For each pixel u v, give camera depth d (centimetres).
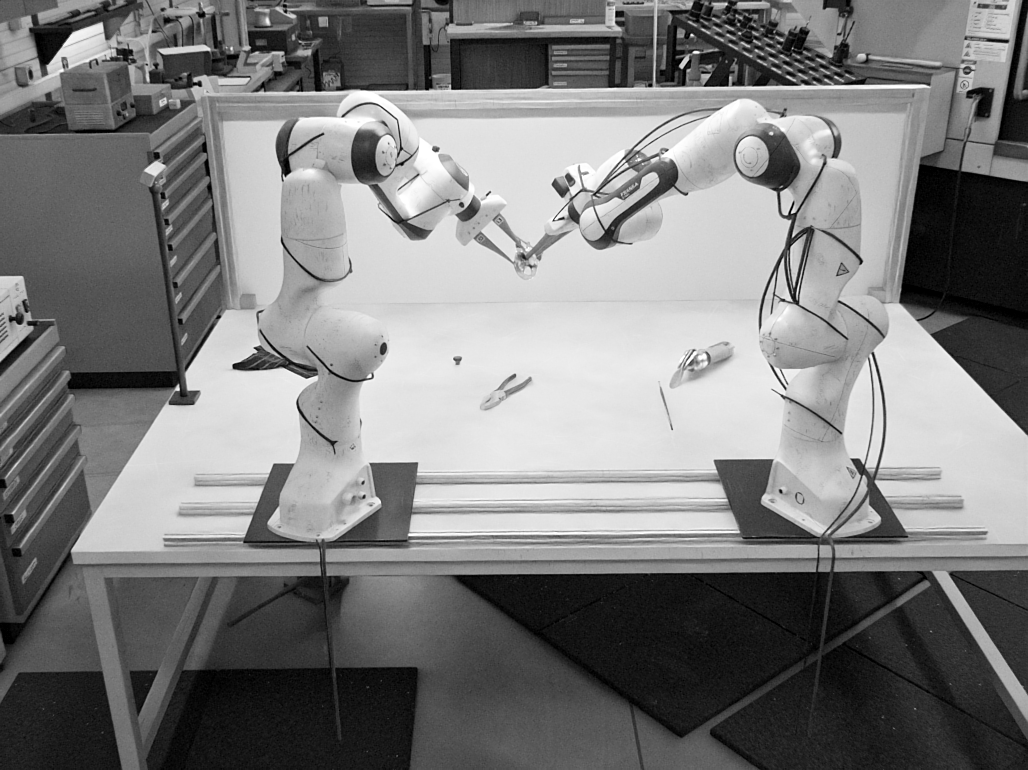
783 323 188.9
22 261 418.8
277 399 259.0
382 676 274.7
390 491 213.4
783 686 269.5
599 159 300.6
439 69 1017.8
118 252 417.6
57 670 281.7
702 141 199.2
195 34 760.0
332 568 202.7
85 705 266.3
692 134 202.5
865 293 316.2
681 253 311.5
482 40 768.7
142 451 235.7
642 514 209.4
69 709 265.1
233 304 315.1
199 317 464.8
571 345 287.2
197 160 458.6
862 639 285.8
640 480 220.9
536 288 316.0
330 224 184.4
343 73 985.8
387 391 262.3
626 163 217.6
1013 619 292.7
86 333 431.1
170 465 229.8
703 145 199.1
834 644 287.3
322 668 277.9
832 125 193.0
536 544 200.3
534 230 308.9
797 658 279.6
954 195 485.7
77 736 256.6
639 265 313.0
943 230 494.0
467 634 293.1
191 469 228.1
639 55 941.8
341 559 200.7
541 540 200.2
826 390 196.9
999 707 261.6
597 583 310.3
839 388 196.5
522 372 271.6
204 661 284.2
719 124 196.2
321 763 247.6
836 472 198.9
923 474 220.4
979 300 491.5
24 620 288.0
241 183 303.8
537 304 315.8
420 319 306.0
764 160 184.2
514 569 202.6
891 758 246.8
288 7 966.9
